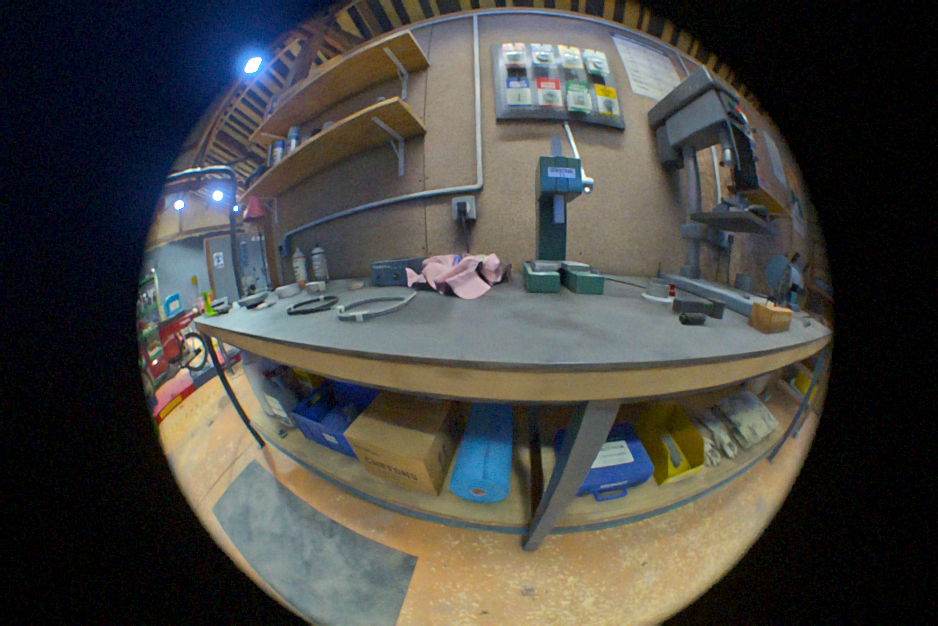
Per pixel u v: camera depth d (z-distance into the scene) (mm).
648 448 580
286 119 474
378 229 791
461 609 251
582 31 300
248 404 983
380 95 557
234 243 1304
